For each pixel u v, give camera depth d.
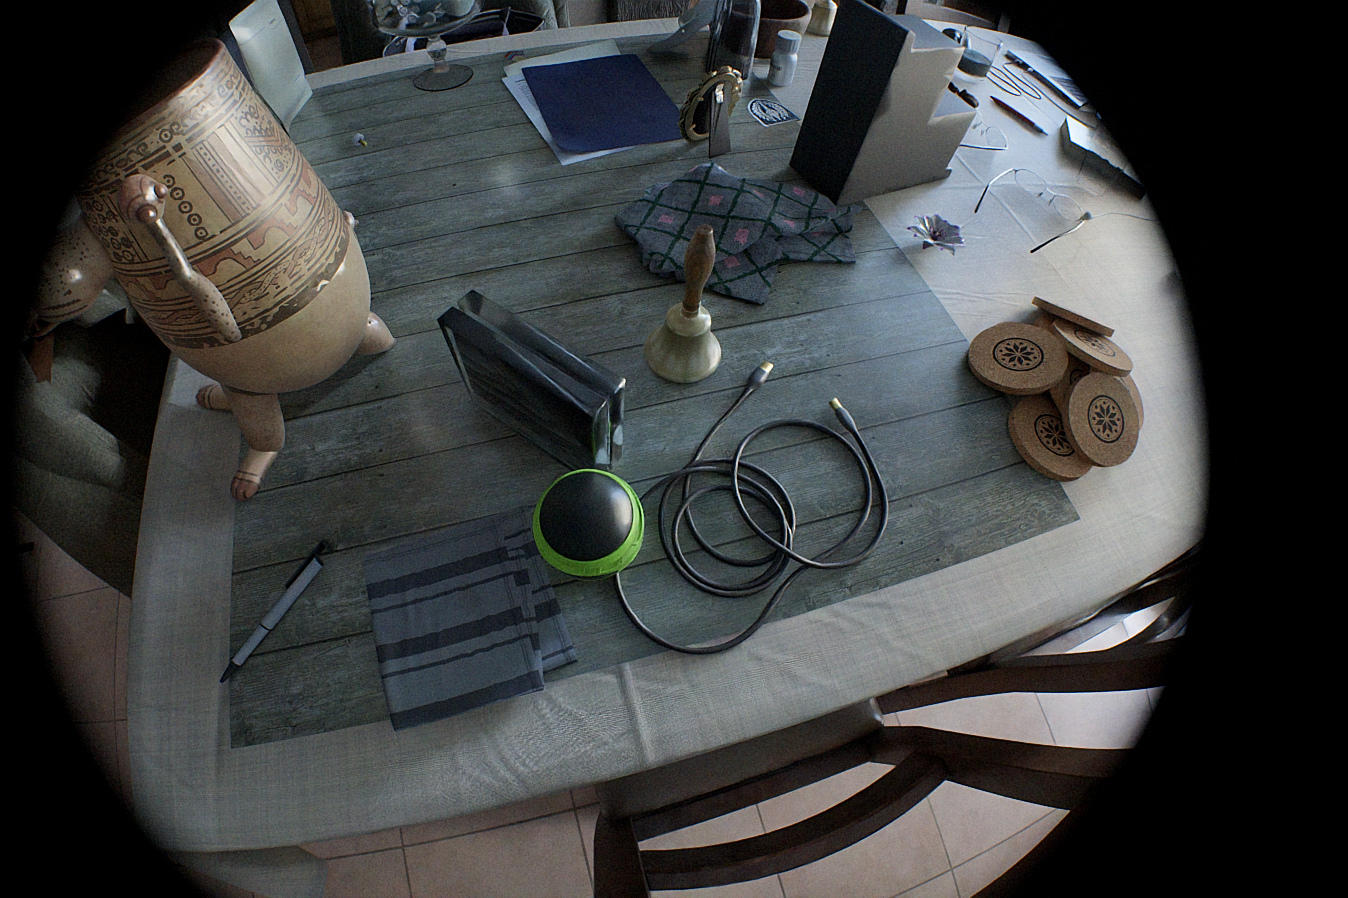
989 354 0.530
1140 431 0.508
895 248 0.630
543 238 0.635
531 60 0.844
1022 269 0.621
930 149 0.635
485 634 0.415
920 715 1.058
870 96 0.535
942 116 0.588
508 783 0.367
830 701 0.392
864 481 0.478
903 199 0.680
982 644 0.409
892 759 0.604
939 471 0.485
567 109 0.774
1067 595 0.423
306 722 0.386
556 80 0.821
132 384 0.696
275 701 0.392
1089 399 0.477
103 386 0.630
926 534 0.456
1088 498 0.471
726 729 0.384
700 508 0.469
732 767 0.633
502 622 0.420
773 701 0.392
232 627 0.419
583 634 0.419
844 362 0.545
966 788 0.983
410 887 0.916
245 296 0.330
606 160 0.711
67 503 0.438
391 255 0.625
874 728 0.657
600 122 0.755
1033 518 0.461
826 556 0.443
